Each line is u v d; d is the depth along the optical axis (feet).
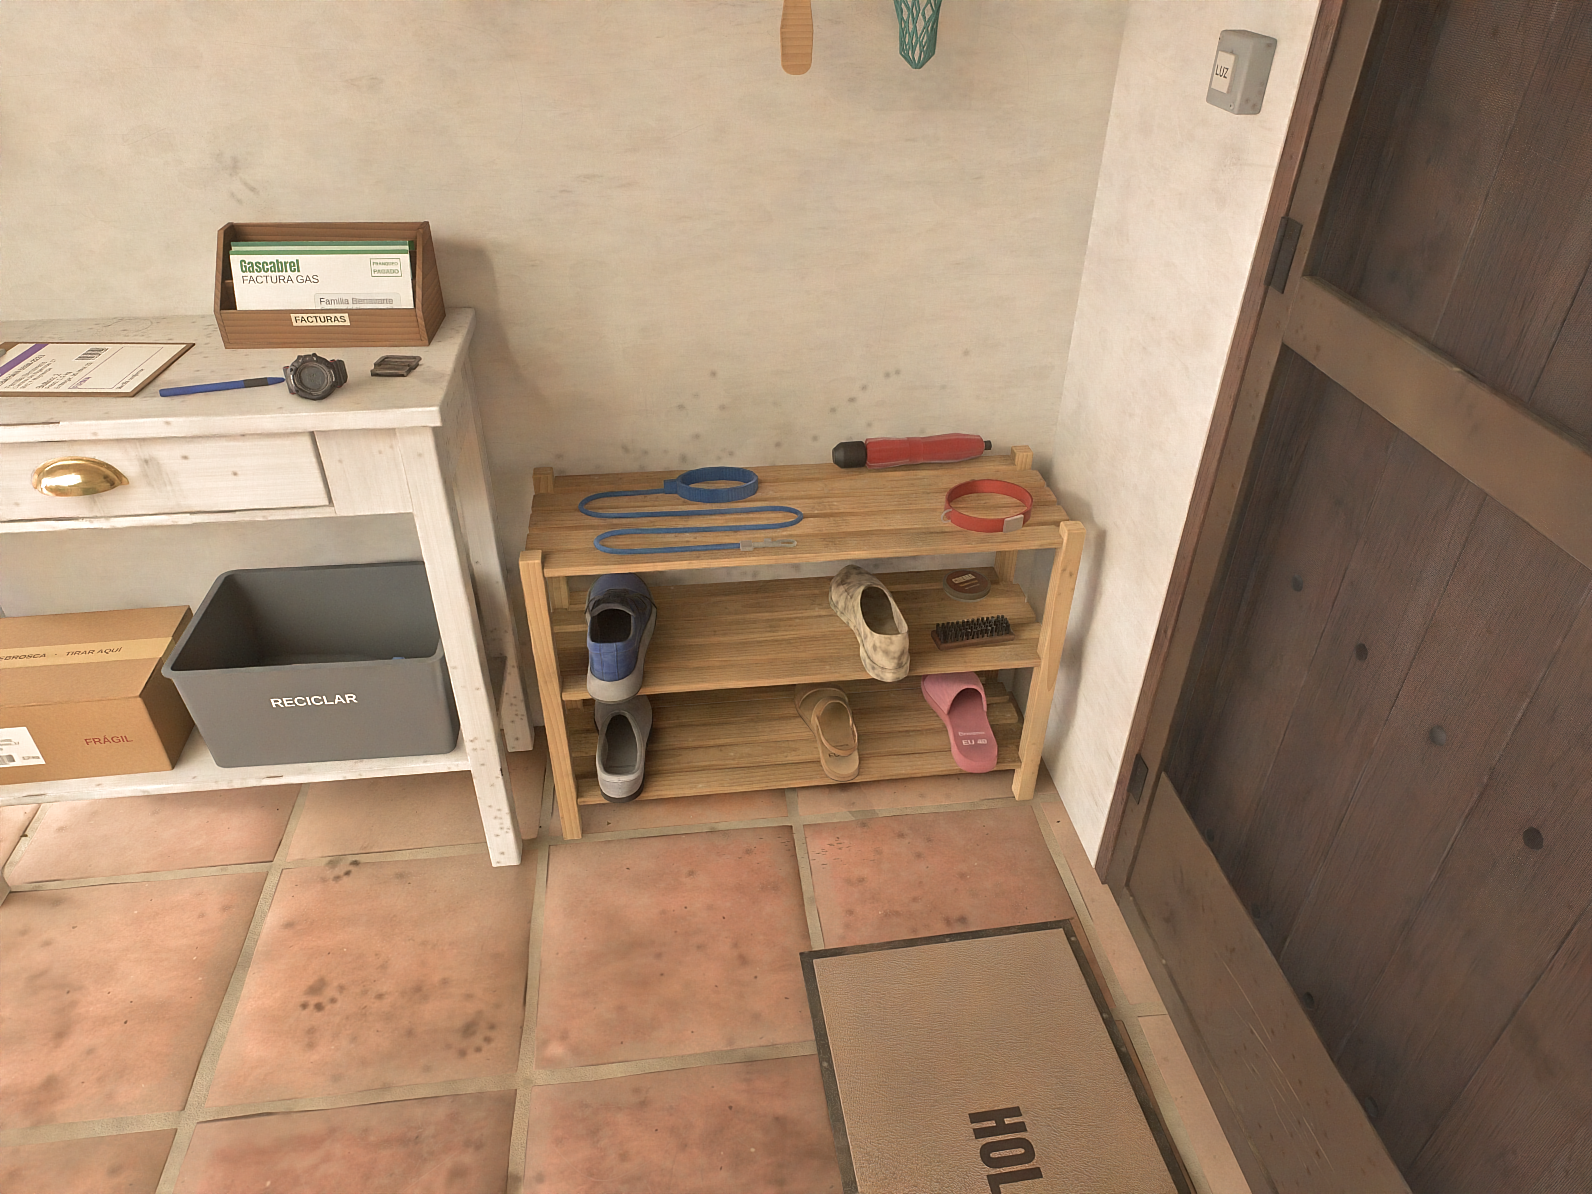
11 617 5.270
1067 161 4.929
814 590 5.895
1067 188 5.001
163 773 5.058
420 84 4.398
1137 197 4.609
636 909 5.330
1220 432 4.048
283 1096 4.499
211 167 4.472
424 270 4.466
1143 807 4.964
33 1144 4.315
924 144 4.801
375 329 4.440
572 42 4.384
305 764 5.124
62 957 5.043
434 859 5.577
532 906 5.340
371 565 5.439
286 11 4.191
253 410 3.958
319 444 4.104
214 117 4.368
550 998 4.906
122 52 4.197
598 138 4.607
